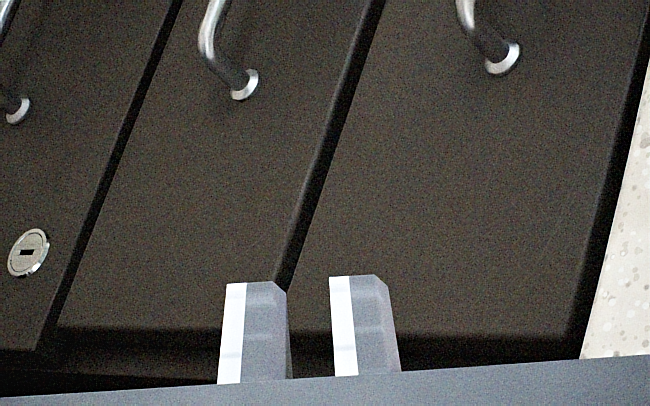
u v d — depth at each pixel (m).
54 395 0.197
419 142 0.678
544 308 0.596
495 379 0.195
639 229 0.552
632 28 0.639
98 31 0.863
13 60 0.900
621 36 0.640
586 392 0.191
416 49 0.708
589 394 0.190
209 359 0.716
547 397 0.190
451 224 0.645
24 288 0.789
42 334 0.766
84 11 0.881
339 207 0.688
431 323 0.625
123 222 0.770
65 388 0.796
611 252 0.555
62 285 0.777
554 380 0.194
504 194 0.636
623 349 0.533
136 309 0.733
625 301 0.541
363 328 0.239
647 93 0.577
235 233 0.719
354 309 0.246
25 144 0.851
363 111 0.709
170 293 0.725
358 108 0.711
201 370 0.716
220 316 0.698
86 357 0.767
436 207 0.654
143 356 0.743
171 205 0.755
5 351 0.778
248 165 0.736
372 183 0.683
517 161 0.640
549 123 0.640
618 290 0.545
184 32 0.817
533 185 0.629
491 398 0.191
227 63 0.750
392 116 0.696
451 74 0.687
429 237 0.648
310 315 0.666
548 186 0.624
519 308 0.603
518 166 0.639
